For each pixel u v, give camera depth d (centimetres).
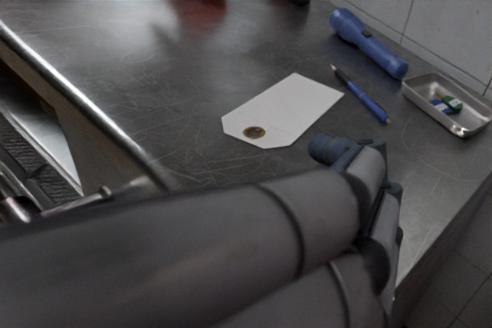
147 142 26.3
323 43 50.7
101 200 31.7
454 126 42.0
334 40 52.9
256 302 5.2
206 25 43.0
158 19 40.3
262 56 41.8
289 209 5.7
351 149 9.9
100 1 39.1
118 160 26.9
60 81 28.4
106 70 30.9
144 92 30.3
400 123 40.9
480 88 58.4
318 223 6.0
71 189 56.0
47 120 54.7
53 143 52.0
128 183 28.4
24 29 31.6
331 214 6.2
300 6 59.0
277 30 48.8
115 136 26.1
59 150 51.4
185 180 24.8
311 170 6.9
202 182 25.2
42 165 55.6
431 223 30.0
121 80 30.6
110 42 34.1
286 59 43.3
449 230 35.4
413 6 59.7
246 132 30.4
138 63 33.1
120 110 27.9
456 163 38.5
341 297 6.4
